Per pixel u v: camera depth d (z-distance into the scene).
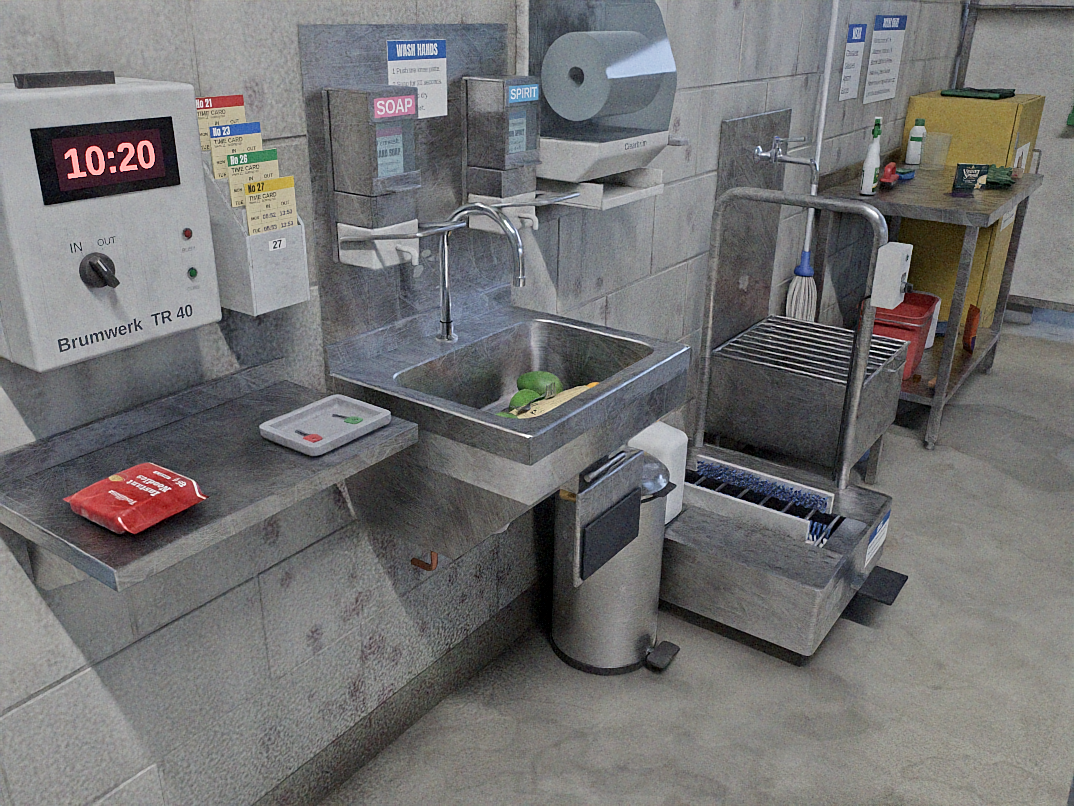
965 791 1.946
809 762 2.015
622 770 1.986
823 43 3.146
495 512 1.495
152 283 1.138
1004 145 3.959
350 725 1.915
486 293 1.920
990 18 4.492
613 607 2.192
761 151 2.866
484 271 1.915
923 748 2.058
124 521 1.068
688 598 2.402
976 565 2.744
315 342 1.584
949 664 2.325
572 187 1.873
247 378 1.468
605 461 1.658
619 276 2.385
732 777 1.972
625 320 2.468
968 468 3.328
